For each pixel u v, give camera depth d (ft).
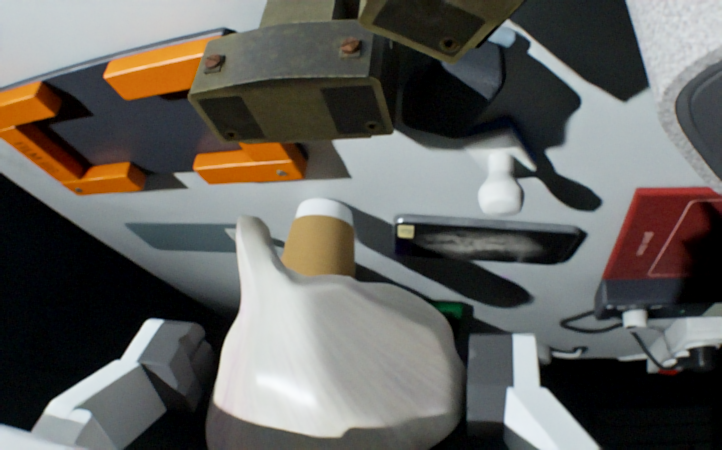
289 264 1.258
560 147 1.029
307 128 0.729
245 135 0.759
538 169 1.115
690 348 1.868
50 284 5.354
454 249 1.489
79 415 0.344
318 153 1.157
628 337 2.309
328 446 0.338
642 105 0.870
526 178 1.154
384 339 0.372
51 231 5.395
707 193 1.070
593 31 0.736
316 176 1.251
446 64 0.712
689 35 0.355
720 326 1.781
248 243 0.386
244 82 0.647
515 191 0.953
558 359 8.442
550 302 1.926
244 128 0.742
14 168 1.357
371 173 1.212
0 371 4.581
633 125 0.927
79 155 1.218
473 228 1.352
